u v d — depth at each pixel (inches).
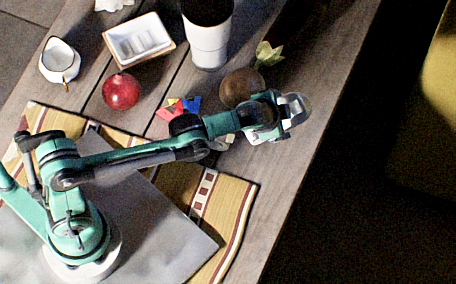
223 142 69.75
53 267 65.38
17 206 65.48
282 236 98.33
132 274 66.91
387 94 105.01
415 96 83.28
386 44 107.65
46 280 66.84
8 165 71.14
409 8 109.58
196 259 67.28
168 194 70.03
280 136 59.02
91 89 73.92
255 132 58.25
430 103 82.81
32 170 57.34
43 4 110.66
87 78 74.31
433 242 97.77
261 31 75.80
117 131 72.16
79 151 70.94
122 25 74.01
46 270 67.15
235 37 75.62
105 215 66.88
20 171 70.96
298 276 96.52
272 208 69.54
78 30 76.15
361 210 99.36
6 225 68.60
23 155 55.23
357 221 98.86
